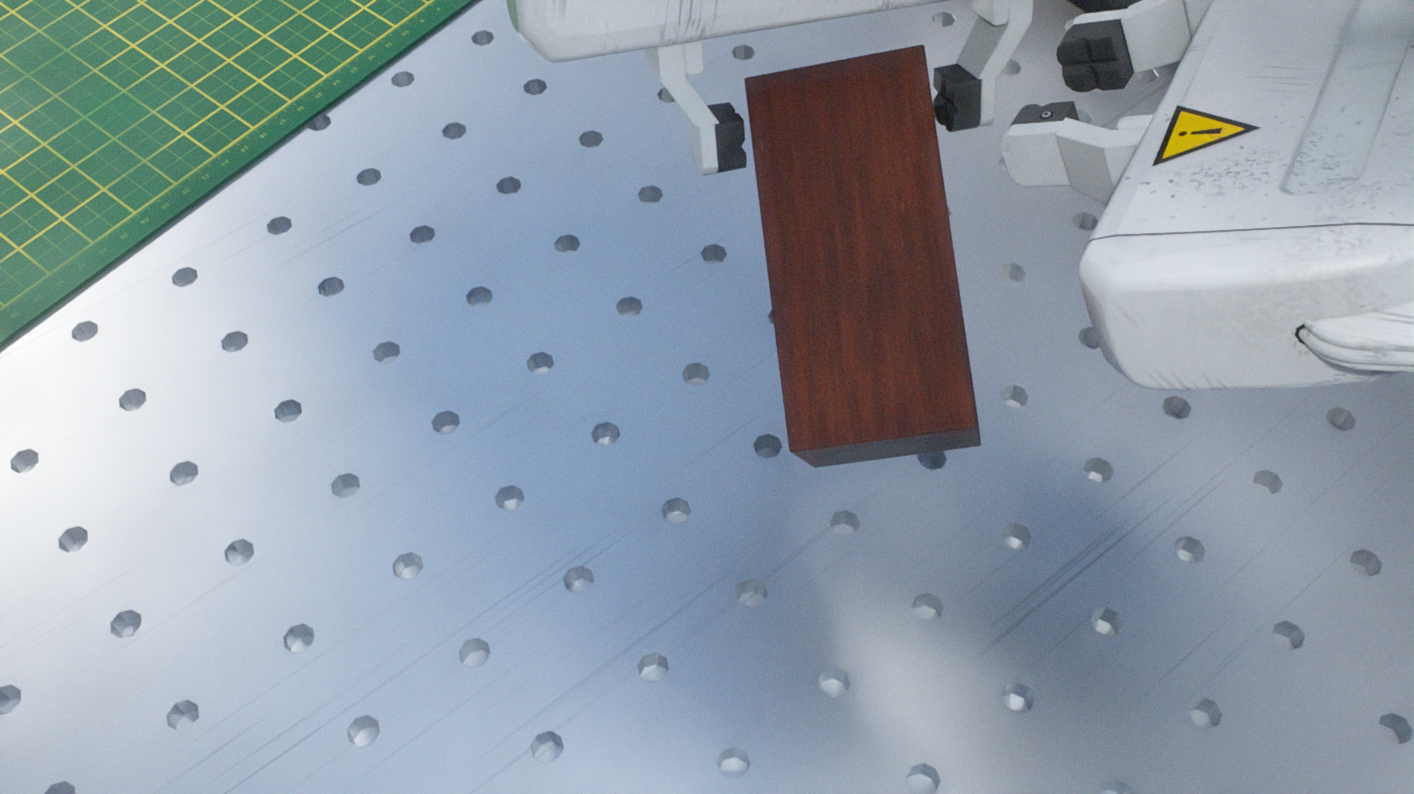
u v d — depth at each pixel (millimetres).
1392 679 541
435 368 631
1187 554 587
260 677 546
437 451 605
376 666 548
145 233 675
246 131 714
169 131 715
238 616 561
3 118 721
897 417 393
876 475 596
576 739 530
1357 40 327
